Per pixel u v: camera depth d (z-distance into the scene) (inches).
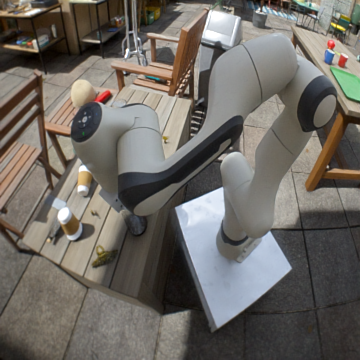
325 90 13.73
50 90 68.01
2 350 14.31
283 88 16.18
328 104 13.93
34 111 24.29
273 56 13.32
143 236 22.65
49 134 36.42
